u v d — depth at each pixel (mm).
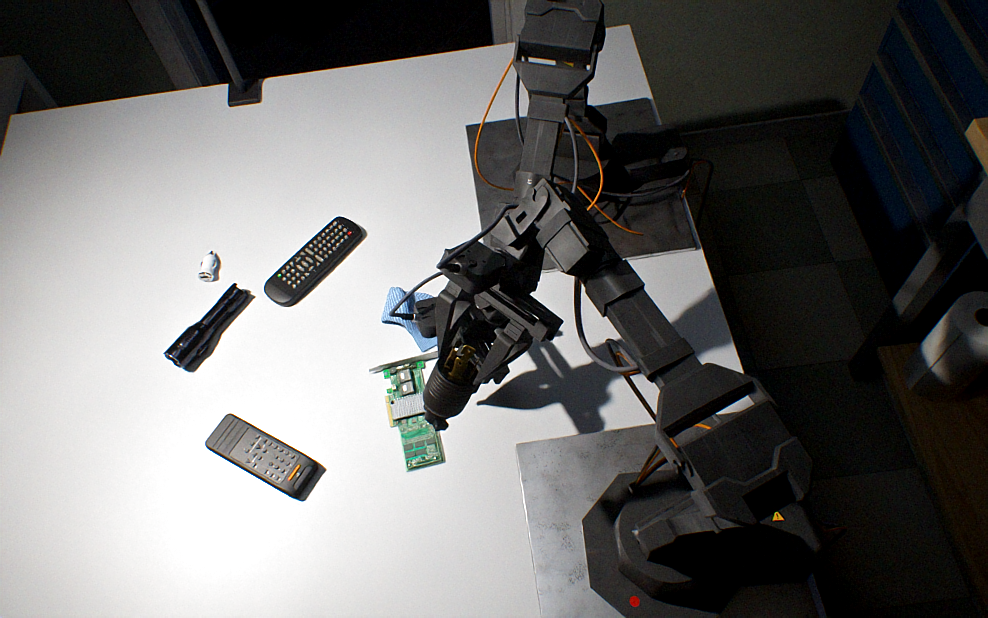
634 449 1139
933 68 1815
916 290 1706
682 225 1335
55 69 2010
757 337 2170
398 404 1197
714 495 653
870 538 1881
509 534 1100
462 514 1118
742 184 2443
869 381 2083
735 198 2417
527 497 1113
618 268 769
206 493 1162
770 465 667
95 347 1304
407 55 2845
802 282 2250
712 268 2295
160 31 1935
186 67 2038
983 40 1656
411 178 1444
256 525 1132
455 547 1096
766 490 675
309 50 2893
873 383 2080
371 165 1467
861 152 2258
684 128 2449
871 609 1803
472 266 755
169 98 1593
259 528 1130
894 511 1909
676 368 715
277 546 1115
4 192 1494
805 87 2359
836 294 2222
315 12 2998
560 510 1101
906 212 2060
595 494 1109
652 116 1465
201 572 1104
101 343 1307
